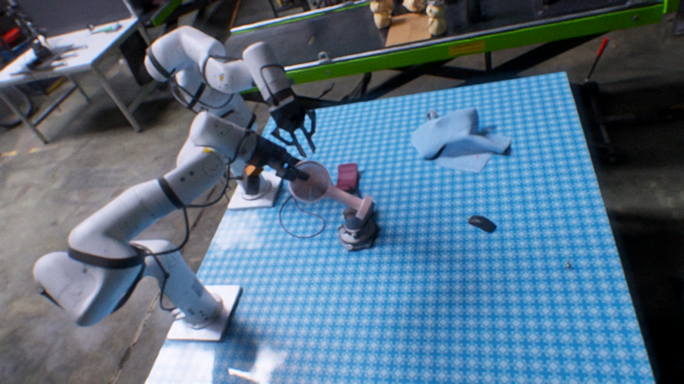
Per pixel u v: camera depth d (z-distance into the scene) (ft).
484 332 3.675
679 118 7.920
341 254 4.698
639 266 6.277
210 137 3.263
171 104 14.481
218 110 5.033
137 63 15.616
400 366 3.682
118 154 13.150
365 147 5.840
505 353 3.510
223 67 3.777
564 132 4.984
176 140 12.714
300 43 8.209
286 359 4.032
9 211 12.678
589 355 3.323
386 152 5.645
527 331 3.579
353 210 4.616
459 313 3.854
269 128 6.860
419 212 4.788
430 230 4.575
